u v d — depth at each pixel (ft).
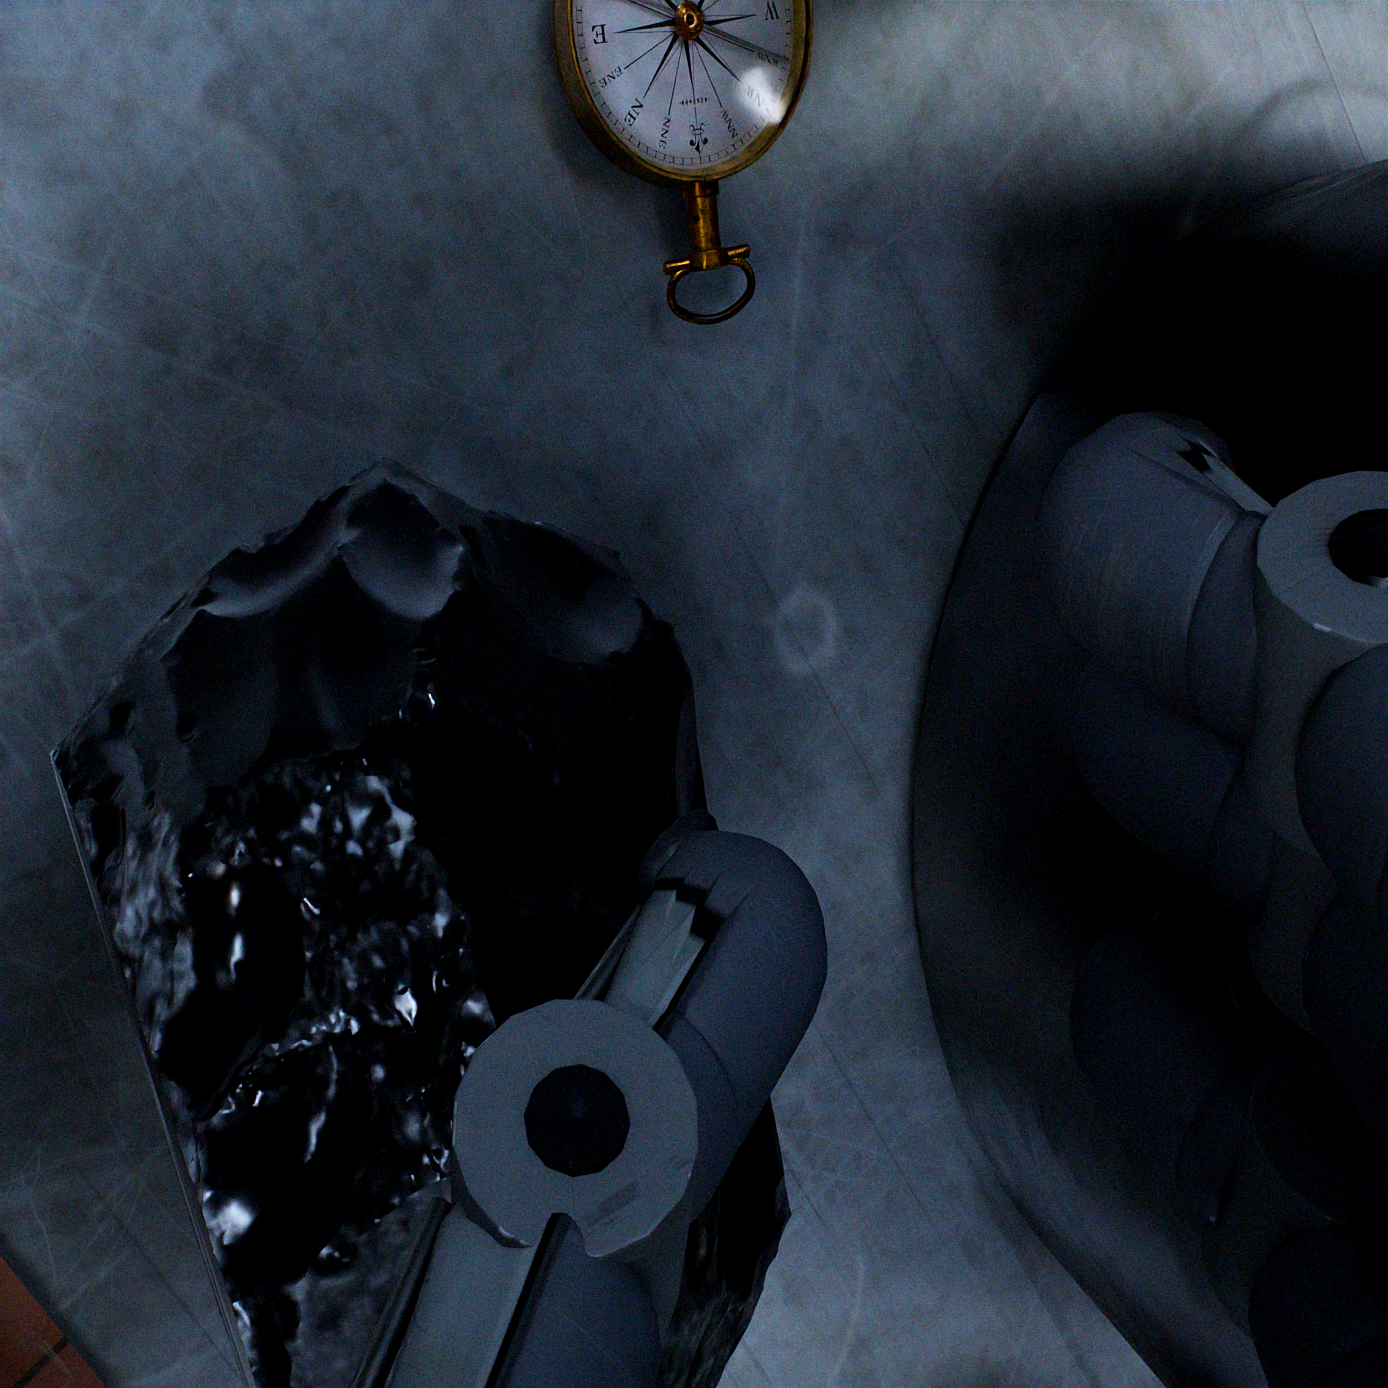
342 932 0.581
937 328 0.951
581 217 0.875
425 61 0.839
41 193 0.789
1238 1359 0.707
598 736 0.704
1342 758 0.317
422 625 0.648
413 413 0.859
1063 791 0.802
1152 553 0.362
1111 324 0.945
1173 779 0.421
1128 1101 0.456
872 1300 1.019
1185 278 0.912
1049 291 0.971
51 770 0.823
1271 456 0.723
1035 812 0.827
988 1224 1.040
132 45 0.793
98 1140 0.853
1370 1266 0.398
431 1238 0.406
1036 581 0.870
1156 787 0.425
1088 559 0.374
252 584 0.722
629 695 0.735
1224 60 0.990
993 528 0.935
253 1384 0.584
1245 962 0.655
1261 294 0.820
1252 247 0.879
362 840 0.594
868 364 0.939
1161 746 0.423
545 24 0.856
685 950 0.440
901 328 0.943
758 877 0.451
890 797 0.979
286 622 0.669
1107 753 0.435
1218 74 0.990
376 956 0.578
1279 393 0.743
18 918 0.827
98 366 0.807
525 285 0.870
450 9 0.840
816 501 0.940
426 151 0.845
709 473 0.916
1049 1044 0.825
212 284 0.819
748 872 0.452
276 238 0.826
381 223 0.842
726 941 0.437
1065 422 0.915
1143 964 0.459
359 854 0.593
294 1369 0.554
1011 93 0.947
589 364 0.886
